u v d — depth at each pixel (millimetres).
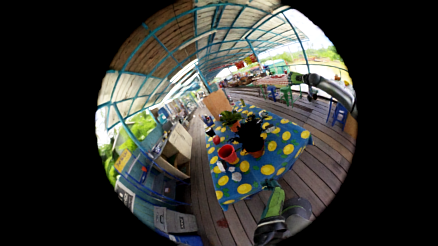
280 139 435
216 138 681
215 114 1044
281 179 666
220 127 934
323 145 520
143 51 447
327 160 344
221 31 1449
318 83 143
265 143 481
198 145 2248
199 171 1414
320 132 676
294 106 1513
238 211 549
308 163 562
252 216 428
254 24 1101
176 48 1153
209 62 4688
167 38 657
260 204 532
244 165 431
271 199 96
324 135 585
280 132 475
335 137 376
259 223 51
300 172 563
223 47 2865
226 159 444
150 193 482
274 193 108
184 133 2286
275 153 385
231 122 669
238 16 713
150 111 2577
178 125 2175
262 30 1370
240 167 432
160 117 1795
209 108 1004
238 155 515
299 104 1446
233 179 356
